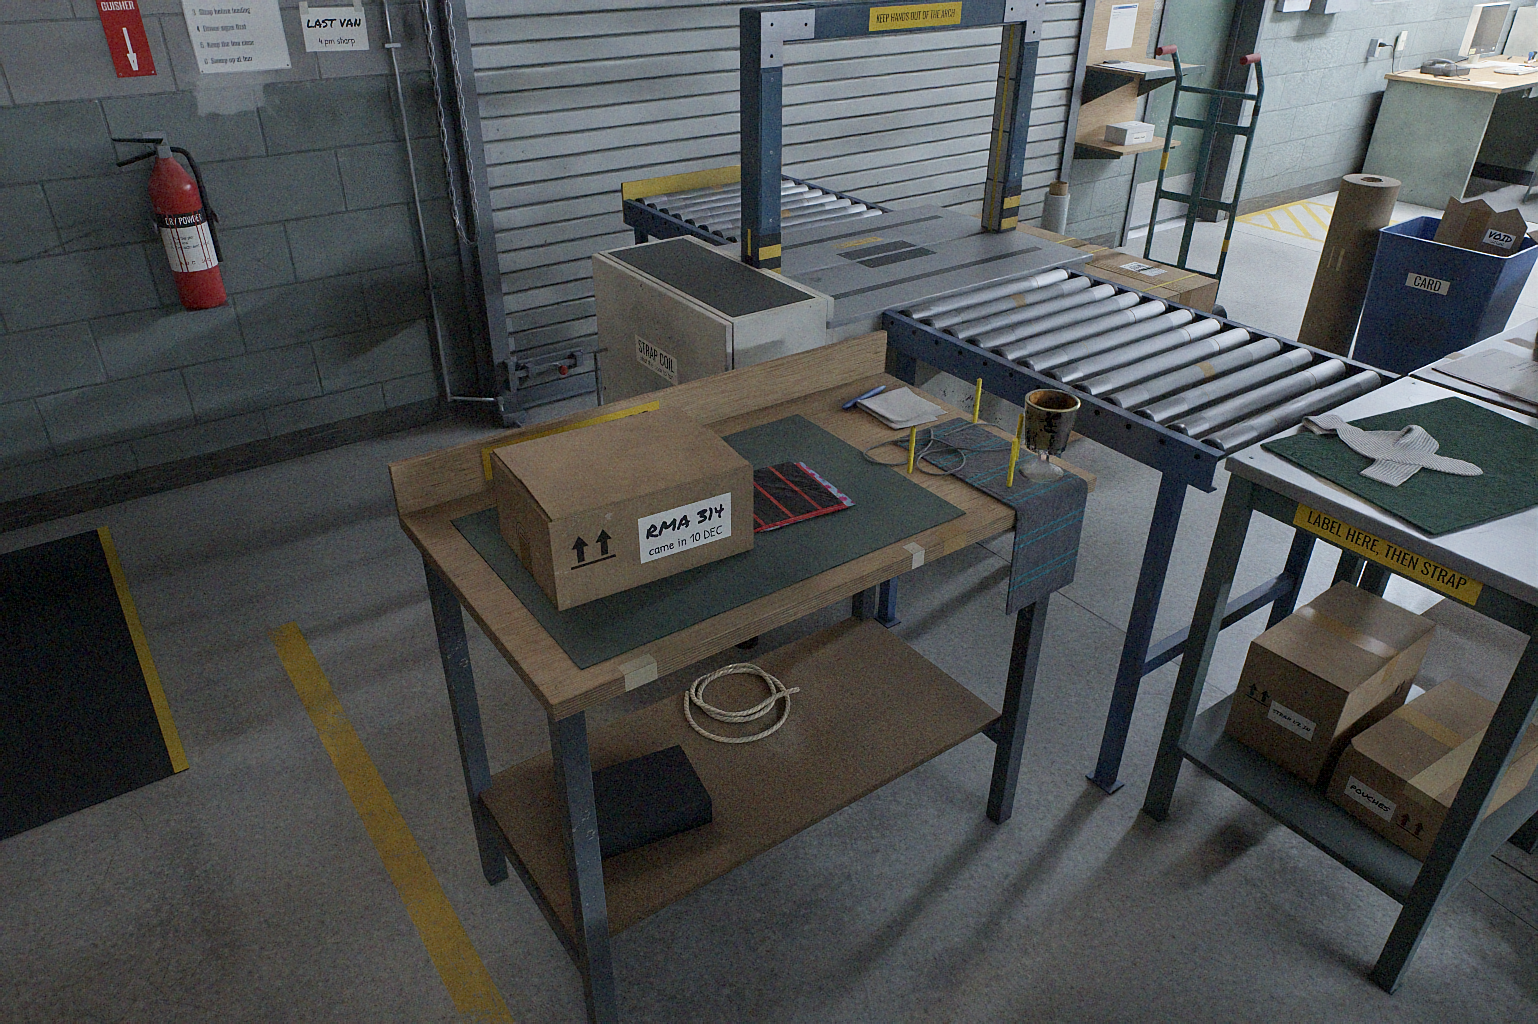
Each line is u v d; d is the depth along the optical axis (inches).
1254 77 238.26
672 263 103.79
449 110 137.84
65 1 111.45
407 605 116.61
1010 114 114.21
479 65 136.04
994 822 89.91
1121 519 133.36
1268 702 82.93
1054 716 101.49
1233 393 84.90
